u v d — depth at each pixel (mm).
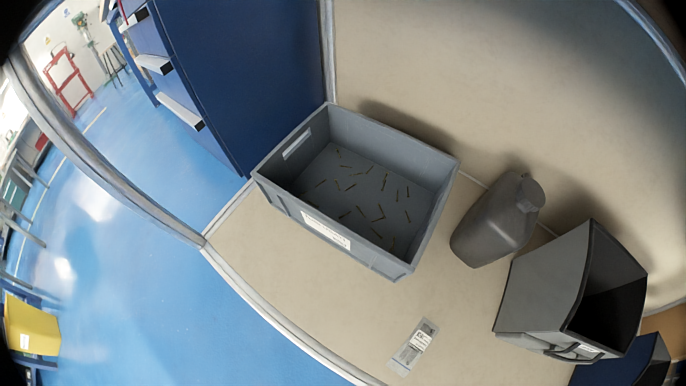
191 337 535
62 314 389
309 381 504
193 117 511
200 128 513
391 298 489
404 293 494
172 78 405
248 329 572
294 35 582
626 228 309
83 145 161
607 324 251
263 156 807
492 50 343
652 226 213
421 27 399
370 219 571
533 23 236
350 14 461
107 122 1206
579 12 144
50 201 764
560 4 163
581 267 243
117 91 1559
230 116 573
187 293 609
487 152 557
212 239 551
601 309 302
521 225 348
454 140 605
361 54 556
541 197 330
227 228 569
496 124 475
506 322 392
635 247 293
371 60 556
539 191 337
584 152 333
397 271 424
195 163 889
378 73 580
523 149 467
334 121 612
